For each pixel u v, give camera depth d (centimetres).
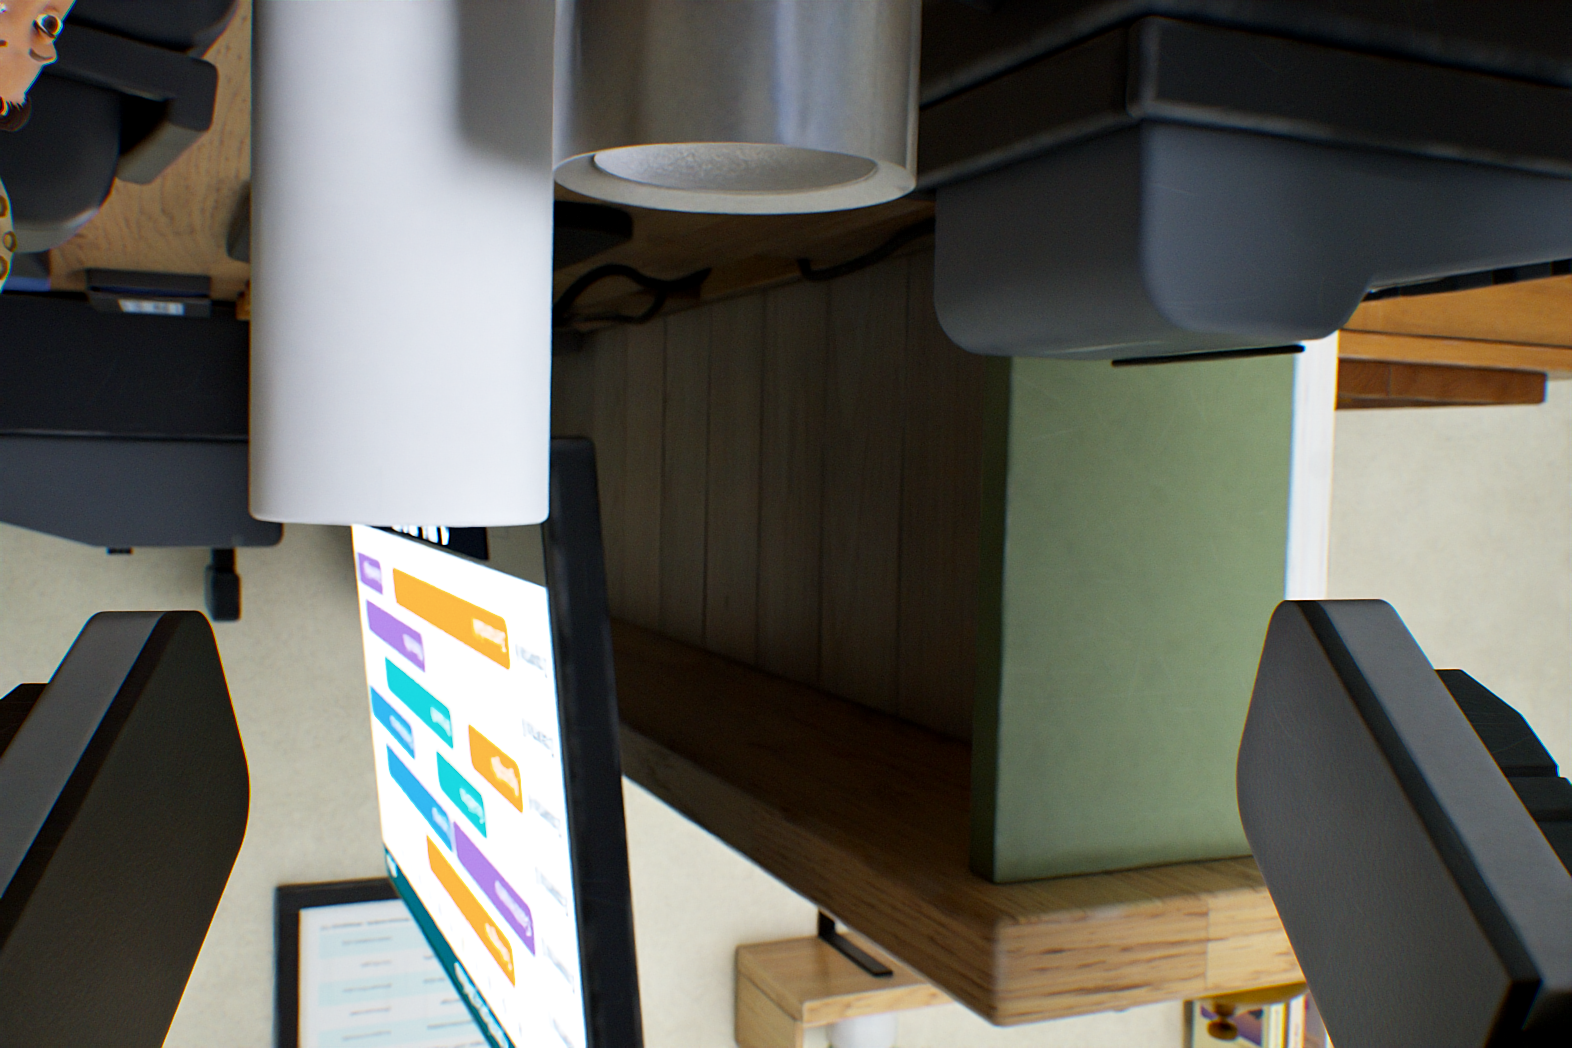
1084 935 44.9
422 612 74.0
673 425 109.9
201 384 109.3
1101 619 48.5
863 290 81.5
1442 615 215.4
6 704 10.0
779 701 82.7
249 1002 150.6
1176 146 27.3
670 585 110.5
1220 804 51.0
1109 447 48.2
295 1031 150.6
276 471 27.5
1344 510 206.4
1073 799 48.4
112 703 9.4
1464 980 8.0
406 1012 156.2
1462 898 8.0
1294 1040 186.4
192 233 75.7
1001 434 47.0
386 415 26.8
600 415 127.0
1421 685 9.5
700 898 170.3
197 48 23.8
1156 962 46.1
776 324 92.4
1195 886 47.9
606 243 67.6
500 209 27.6
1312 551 52.0
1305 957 10.2
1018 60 29.7
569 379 135.9
